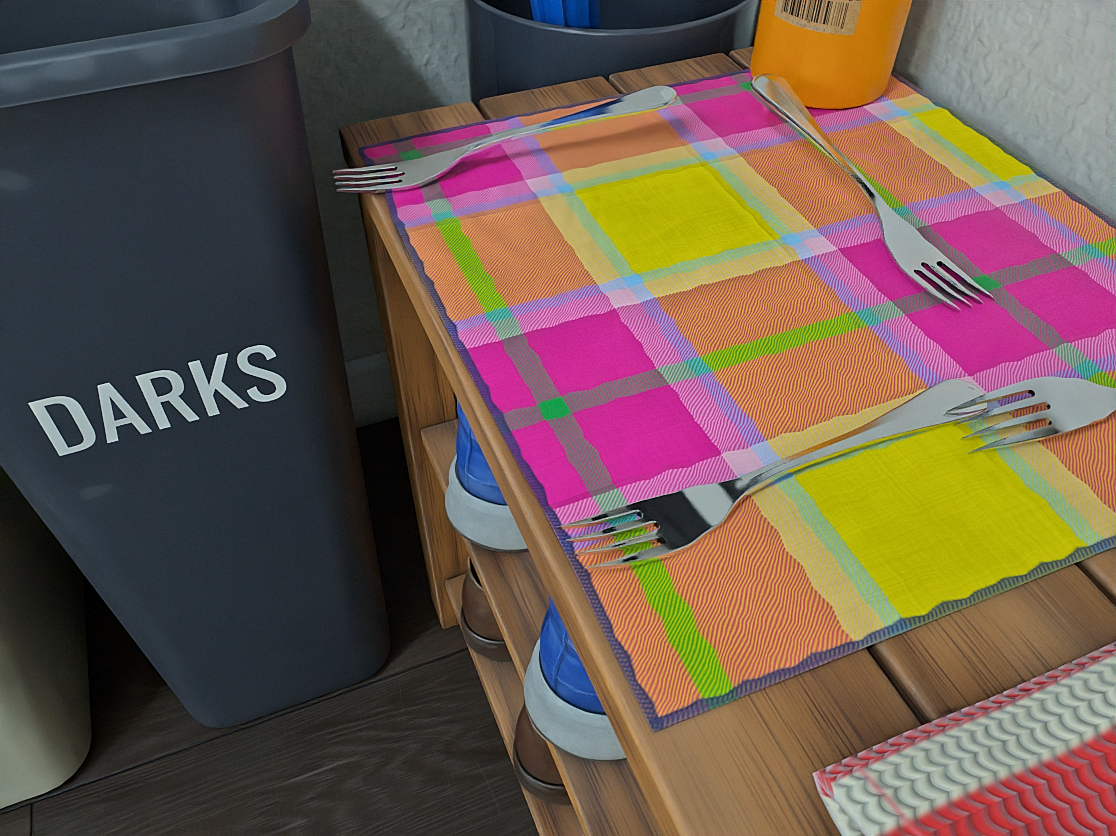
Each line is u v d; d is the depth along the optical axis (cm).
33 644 65.6
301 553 62.8
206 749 74.2
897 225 42.8
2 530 65.4
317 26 71.2
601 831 44.7
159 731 75.3
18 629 63.3
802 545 31.2
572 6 56.4
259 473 56.0
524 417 35.5
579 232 44.1
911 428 34.4
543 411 35.7
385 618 76.1
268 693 73.3
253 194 43.2
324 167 79.2
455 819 70.2
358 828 69.8
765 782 25.6
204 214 42.9
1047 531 31.5
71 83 35.9
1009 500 32.5
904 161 48.4
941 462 33.7
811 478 33.2
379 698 77.2
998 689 27.5
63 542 55.6
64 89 35.9
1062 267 41.9
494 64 61.7
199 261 44.5
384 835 69.4
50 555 76.0
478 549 56.4
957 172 47.6
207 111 39.7
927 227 44.2
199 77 38.6
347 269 86.8
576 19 57.3
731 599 29.7
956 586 30.0
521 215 45.1
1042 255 42.6
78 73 35.7
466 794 71.5
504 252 43.0
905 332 38.8
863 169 47.9
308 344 50.9
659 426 35.1
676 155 49.0
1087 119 46.5
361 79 75.3
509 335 38.8
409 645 80.7
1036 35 48.0
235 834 69.5
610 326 39.2
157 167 40.5
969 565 30.5
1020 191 46.3
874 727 26.7
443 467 61.1
